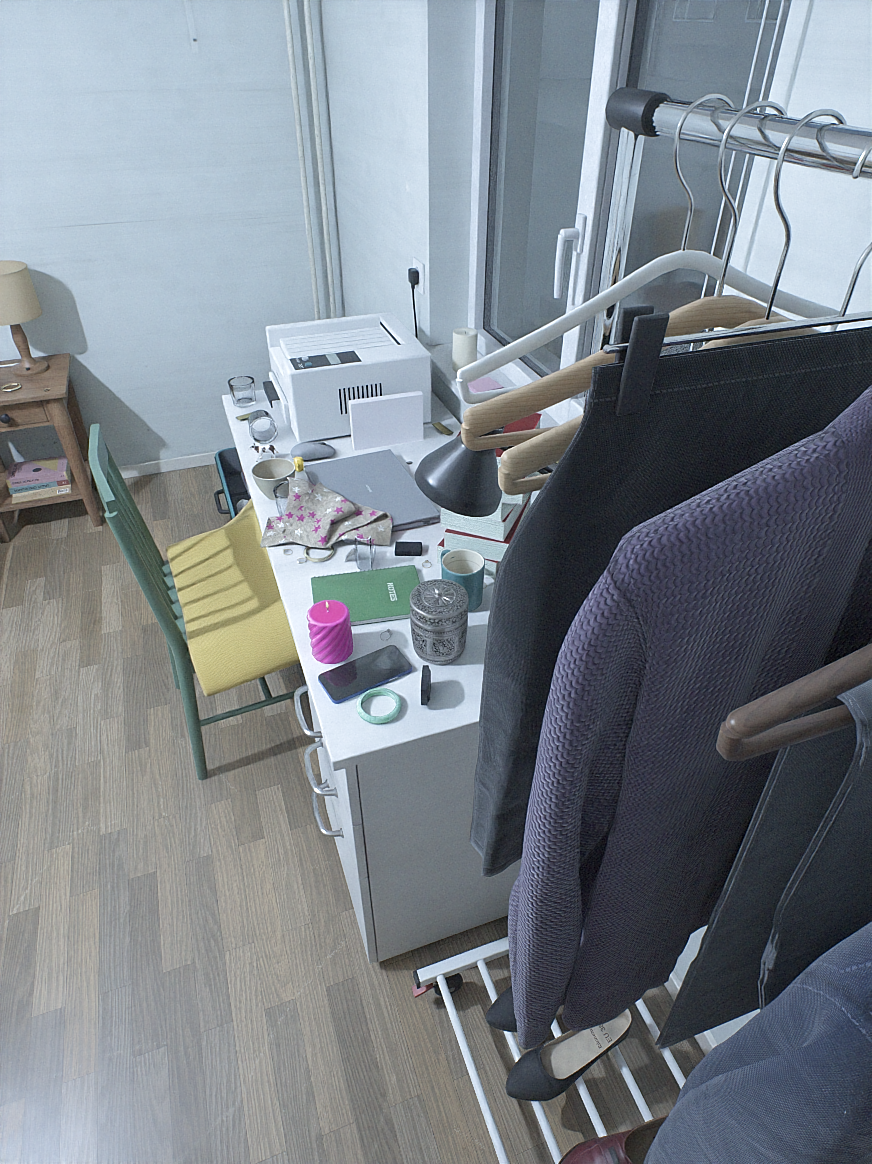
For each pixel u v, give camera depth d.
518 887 0.604
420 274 2.075
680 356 0.437
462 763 1.229
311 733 1.275
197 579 1.855
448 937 1.623
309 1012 1.501
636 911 0.616
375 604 1.368
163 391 3.070
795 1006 0.283
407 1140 1.331
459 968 1.459
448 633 1.206
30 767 1.987
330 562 1.492
